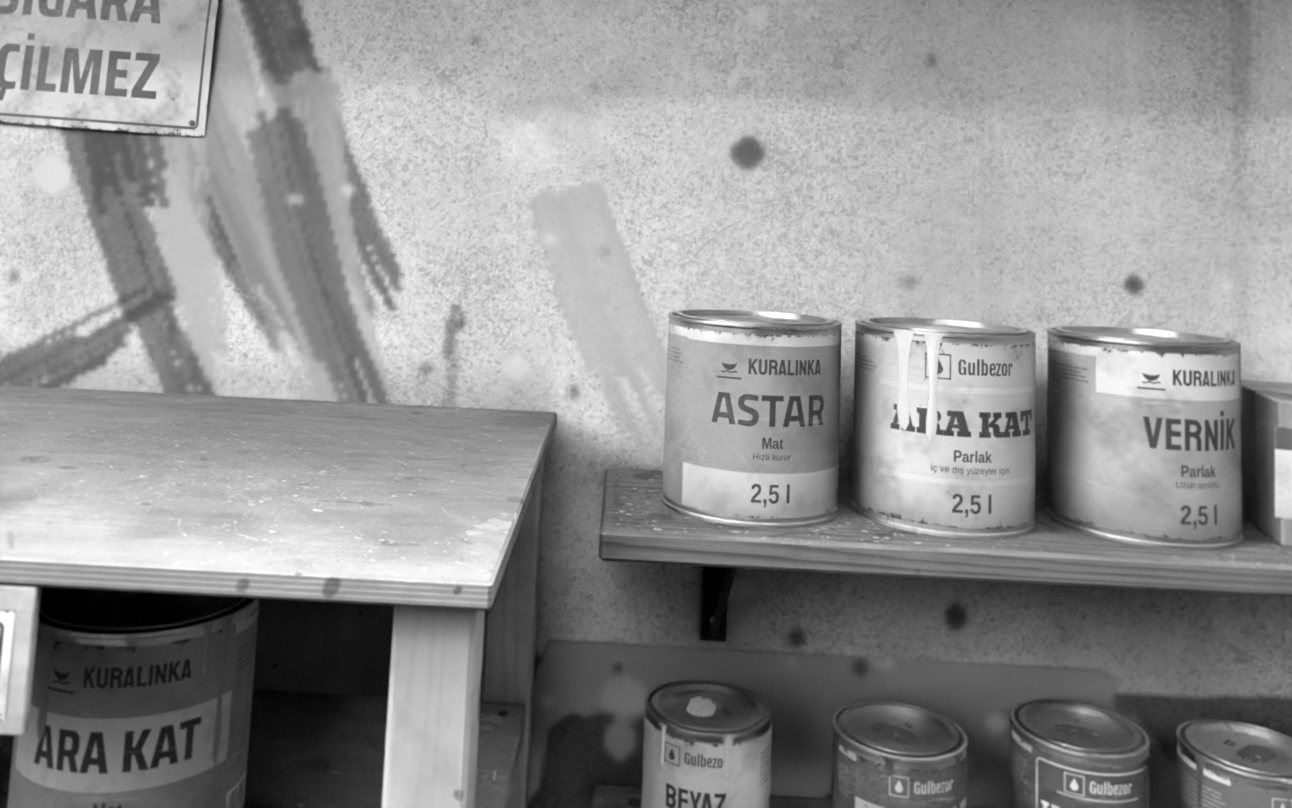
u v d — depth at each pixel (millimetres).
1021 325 1126
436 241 1151
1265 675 1085
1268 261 1127
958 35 1160
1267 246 1128
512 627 1036
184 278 1153
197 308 1149
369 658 1060
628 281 1141
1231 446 931
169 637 735
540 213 1150
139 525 657
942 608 1099
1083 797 916
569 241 1146
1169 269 1128
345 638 1062
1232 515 924
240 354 1143
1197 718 1082
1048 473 1004
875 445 960
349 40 1176
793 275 1137
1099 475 940
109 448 858
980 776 1081
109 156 1168
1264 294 1123
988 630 1096
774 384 930
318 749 922
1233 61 1149
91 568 589
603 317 1137
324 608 1066
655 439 1124
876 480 955
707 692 1018
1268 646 1087
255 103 1170
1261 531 976
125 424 953
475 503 741
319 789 859
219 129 1168
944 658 1094
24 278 1157
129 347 1147
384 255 1150
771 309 1134
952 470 919
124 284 1153
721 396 936
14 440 872
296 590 585
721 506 926
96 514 677
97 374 1145
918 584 1102
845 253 1139
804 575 1106
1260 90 1145
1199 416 919
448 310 1143
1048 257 1133
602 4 1173
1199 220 1133
